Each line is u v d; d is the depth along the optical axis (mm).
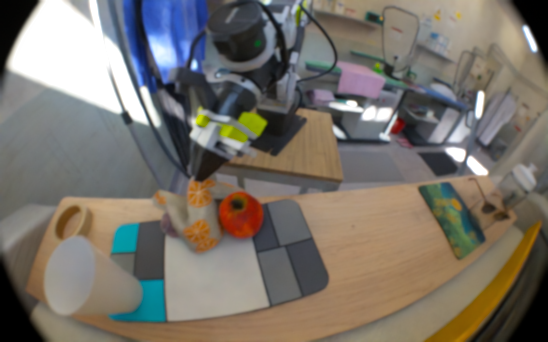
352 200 327
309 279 219
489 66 2412
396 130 2445
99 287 96
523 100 1681
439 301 189
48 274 76
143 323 147
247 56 175
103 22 431
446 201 330
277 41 190
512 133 2169
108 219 242
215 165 218
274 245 253
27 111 206
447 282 220
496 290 122
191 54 169
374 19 1391
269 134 457
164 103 882
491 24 1114
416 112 2108
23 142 205
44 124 280
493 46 1392
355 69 1563
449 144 2637
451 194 348
